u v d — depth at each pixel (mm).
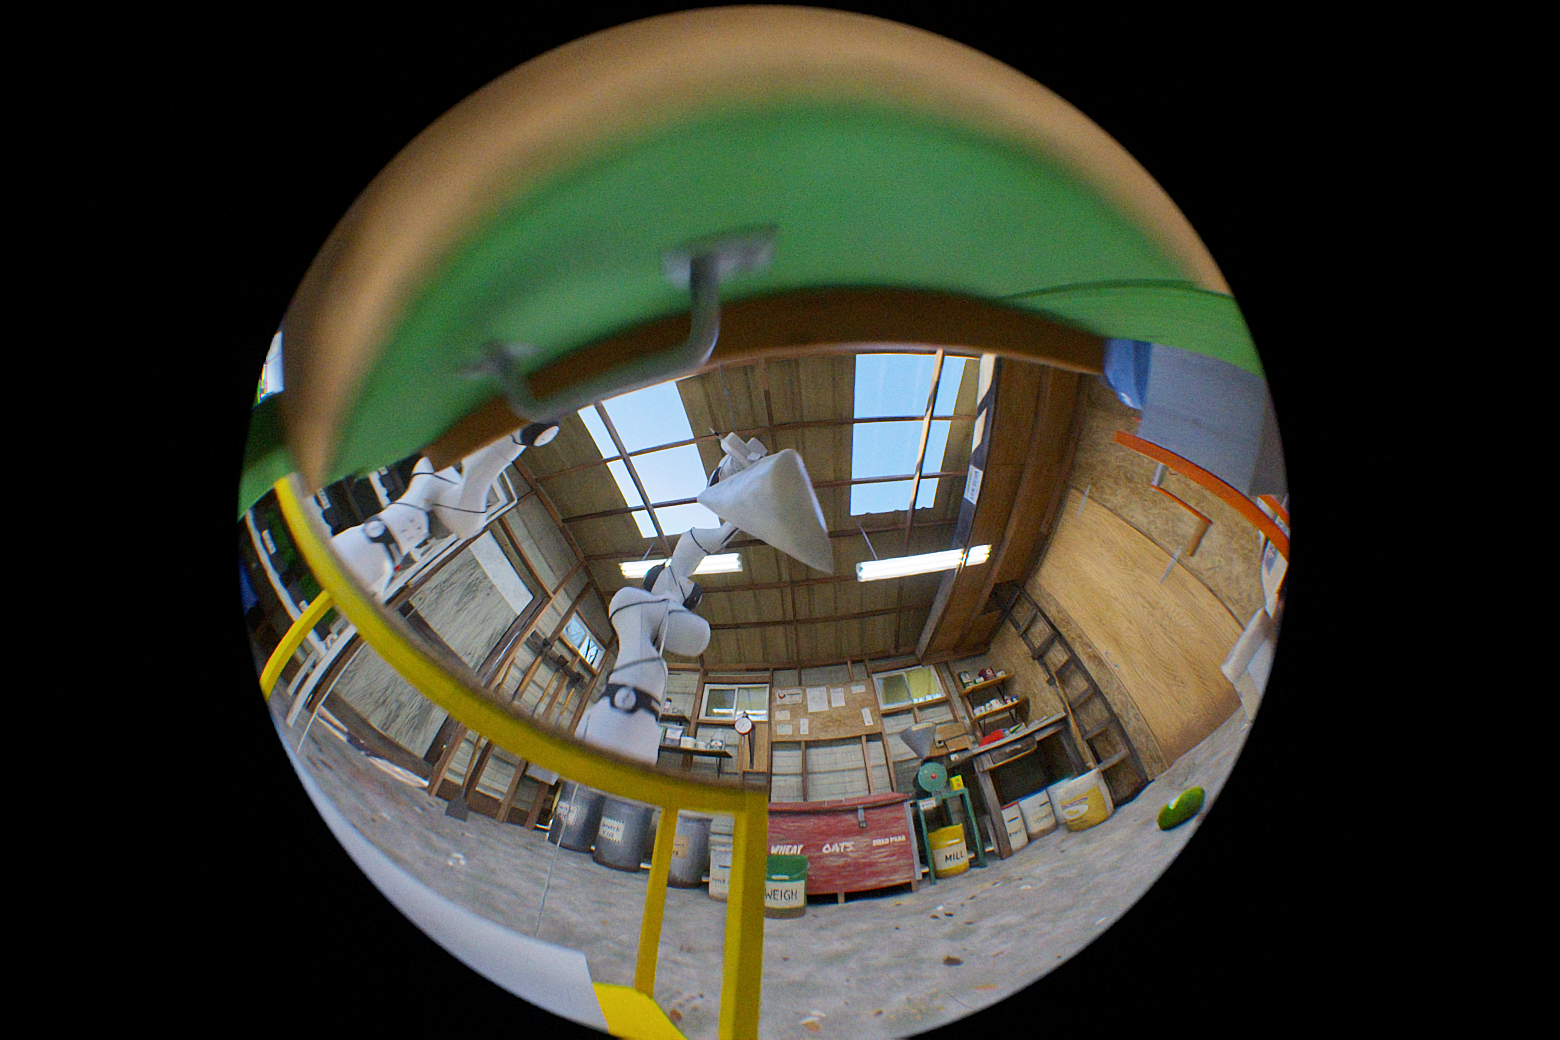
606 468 2207
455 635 1239
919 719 2141
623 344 133
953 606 2270
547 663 2077
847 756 2071
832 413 1891
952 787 1258
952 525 2524
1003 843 730
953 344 124
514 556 1929
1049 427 1305
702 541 904
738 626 3070
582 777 182
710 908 672
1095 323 70
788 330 130
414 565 718
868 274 86
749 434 1950
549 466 2142
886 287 102
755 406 1885
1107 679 933
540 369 128
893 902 611
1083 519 1290
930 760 1537
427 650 154
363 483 482
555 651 2101
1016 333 111
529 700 1716
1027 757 1461
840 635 3076
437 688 141
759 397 1805
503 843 586
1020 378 1176
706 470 2254
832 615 3021
